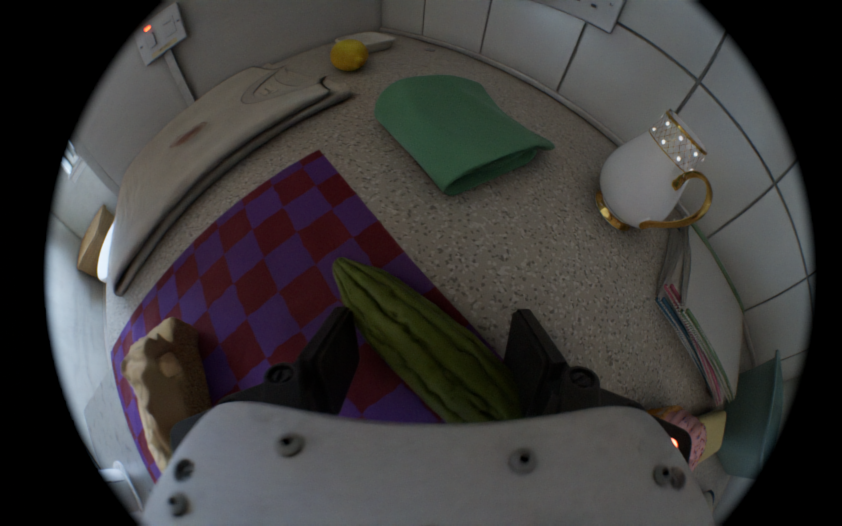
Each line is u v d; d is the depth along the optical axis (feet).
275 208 0.502
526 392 0.259
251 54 0.784
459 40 0.947
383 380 0.387
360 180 0.549
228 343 0.375
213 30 0.445
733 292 0.424
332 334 0.271
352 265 0.384
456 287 0.464
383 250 0.479
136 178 0.502
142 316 0.349
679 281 0.455
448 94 0.567
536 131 0.704
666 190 0.360
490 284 0.472
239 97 0.711
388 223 0.507
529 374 0.257
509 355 0.339
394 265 0.468
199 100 0.674
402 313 0.315
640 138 0.374
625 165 0.421
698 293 0.401
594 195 0.609
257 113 0.620
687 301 0.392
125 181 0.477
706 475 0.239
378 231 0.494
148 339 0.209
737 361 0.329
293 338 0.398
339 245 0.476
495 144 0.498
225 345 0.373
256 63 0.865
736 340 0.359
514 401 0.279
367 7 0.960
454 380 0.281
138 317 0.345
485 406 0.268
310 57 0.949
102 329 1.705
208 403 0.302
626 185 0.433
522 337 0.292
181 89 0.573
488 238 0.511
